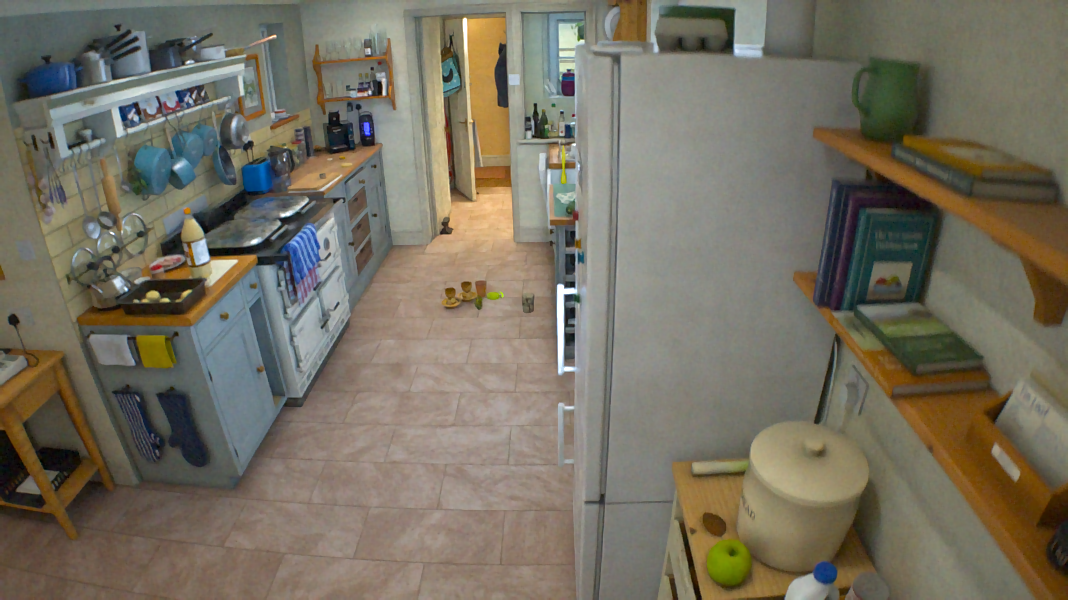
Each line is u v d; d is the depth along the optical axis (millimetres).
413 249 5297
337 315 3683
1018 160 732
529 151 5037
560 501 2540
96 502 2437
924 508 1012
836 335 1436
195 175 2860
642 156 1209
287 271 2883
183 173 2782
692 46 1223
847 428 1362
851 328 985
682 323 1374
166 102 2700
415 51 4718
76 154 2170
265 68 4310
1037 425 629
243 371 2656
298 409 3168
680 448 1535
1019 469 613
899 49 1072
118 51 2190
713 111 1164
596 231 1282
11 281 2105
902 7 1039
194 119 3117
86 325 2215
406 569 2206
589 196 1252
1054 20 651
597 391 1459
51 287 2113
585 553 1718
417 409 3171
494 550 2296
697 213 1258
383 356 3668
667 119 1174
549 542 2329
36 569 2037
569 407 2154
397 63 4727
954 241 944
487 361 3597
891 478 1144
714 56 1117
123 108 2388
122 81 2201
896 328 938
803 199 1237
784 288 1330
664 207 1255
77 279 2198
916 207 986
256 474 2684
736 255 1298
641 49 1116
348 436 2961
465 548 2307
